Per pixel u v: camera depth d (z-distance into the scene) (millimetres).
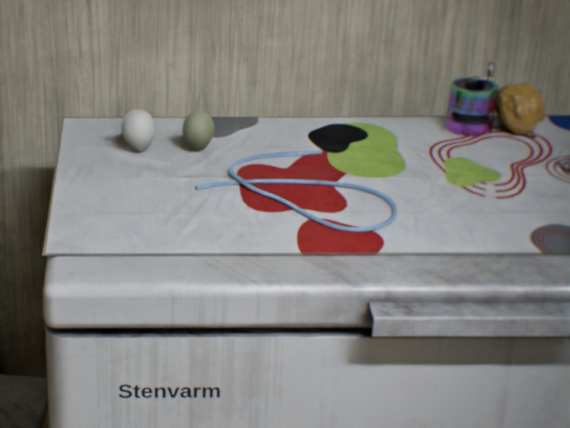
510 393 1478
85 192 1626
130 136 1718
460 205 1595
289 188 1639
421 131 1814
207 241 1504
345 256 1474
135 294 1412
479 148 1759
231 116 2015
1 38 1955
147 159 1722
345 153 1742
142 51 1966
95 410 1482
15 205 2078
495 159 1725
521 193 1627
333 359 1456
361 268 1448
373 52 1972
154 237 1513
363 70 1984
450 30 1959
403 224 1546
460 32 1960
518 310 1404
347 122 1845
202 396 1475
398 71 1986
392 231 1529
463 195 1621
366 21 1950
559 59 1982
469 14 1948
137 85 1990
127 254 1474
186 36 1957
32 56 1968
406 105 2011
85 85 1989
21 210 2082
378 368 1461
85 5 1934
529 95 1780
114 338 1440
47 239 1507
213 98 2001
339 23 1951
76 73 1981
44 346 2196
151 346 1445
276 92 1998
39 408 1968
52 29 1949
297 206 1577
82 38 1956
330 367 1460
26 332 2183
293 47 1967
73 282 1417
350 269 1446
